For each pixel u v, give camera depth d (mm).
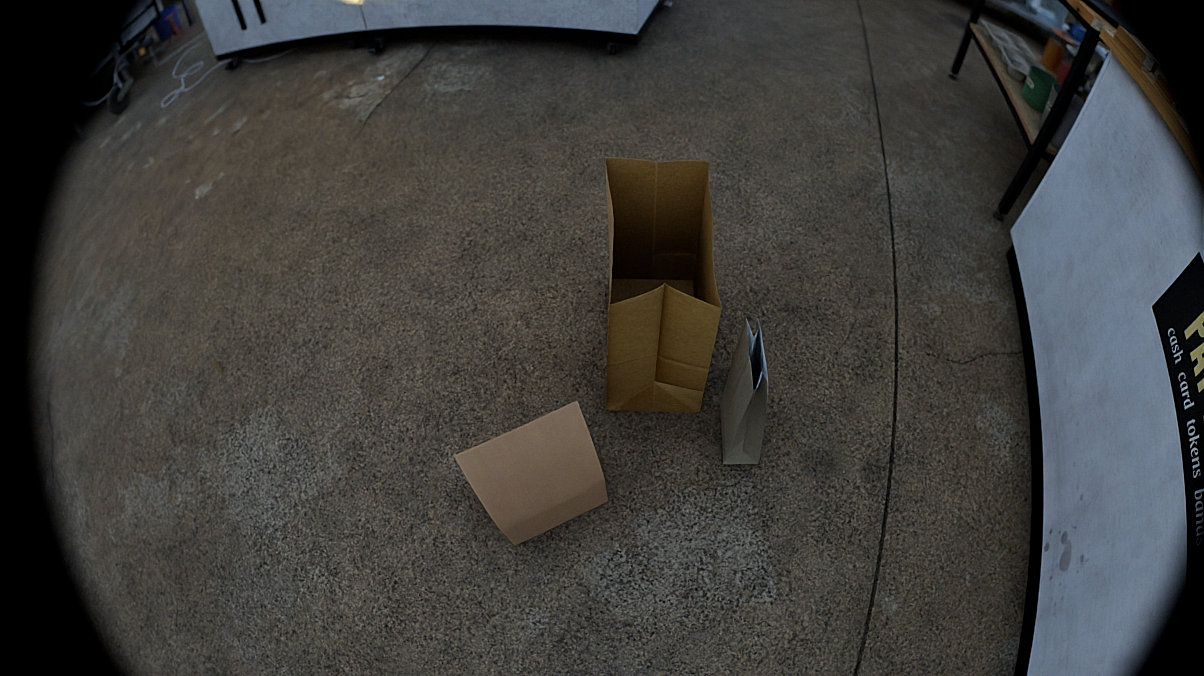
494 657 802
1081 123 826
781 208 1302
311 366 1075
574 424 752
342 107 1579
